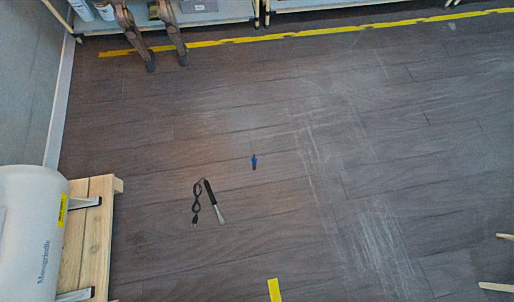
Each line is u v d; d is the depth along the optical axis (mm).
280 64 1658
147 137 1390
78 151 1335
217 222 1219
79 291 959
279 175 1335
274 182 1318
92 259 1029
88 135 1377
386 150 1430
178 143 1384
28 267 732
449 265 1189
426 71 1697
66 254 1032
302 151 1401
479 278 1173
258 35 1760
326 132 1459
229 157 1364
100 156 1330
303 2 1691
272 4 1667
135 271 1114
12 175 786
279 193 1295
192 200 1257
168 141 1386
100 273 1009
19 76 1177
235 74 1605
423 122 1523
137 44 1400
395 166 1391
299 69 1649
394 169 1383
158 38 1702
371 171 1371
